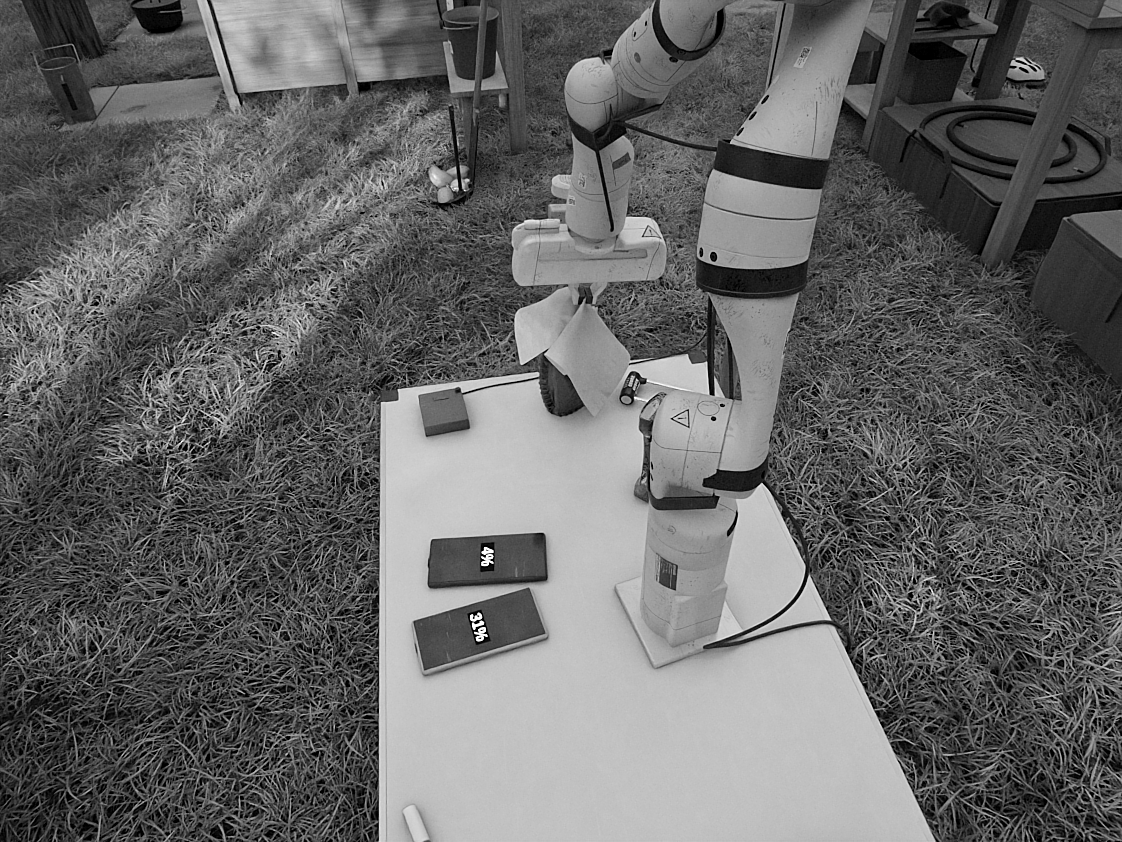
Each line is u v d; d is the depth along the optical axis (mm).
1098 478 1945
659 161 3347
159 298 2602
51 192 3176
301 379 2333
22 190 3243
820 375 2291
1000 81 3281
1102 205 2708
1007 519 1885
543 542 1002
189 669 1636
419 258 2801
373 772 1464
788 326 650
